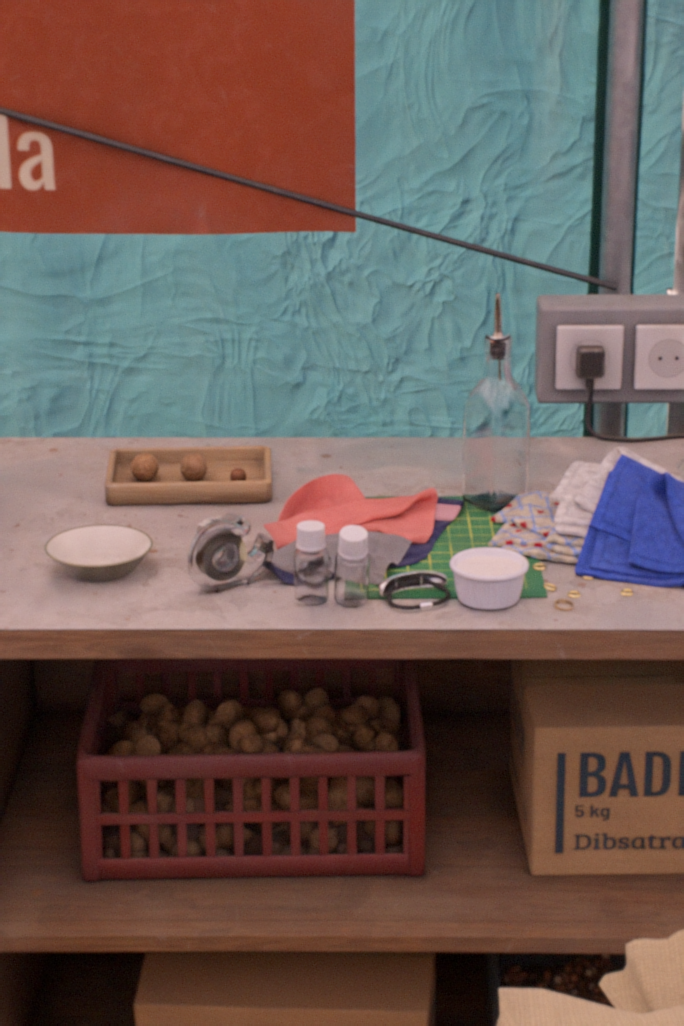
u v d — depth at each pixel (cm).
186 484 272.6
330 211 305.4
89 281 317.6
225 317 319.9
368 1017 273.0
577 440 293.8
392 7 302.2
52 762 294.6
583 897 263.4
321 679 290.2
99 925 258.6
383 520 266.3
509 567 246.4
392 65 304.9
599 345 291.2
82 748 263.5
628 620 241.9
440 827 278.3
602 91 305.5
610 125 301.8
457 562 247.1
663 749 262.2
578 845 266.2
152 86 300.0
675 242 315.5
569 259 314.4
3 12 297.0
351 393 322.6
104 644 241.6
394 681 290.5
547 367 294.2
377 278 316.1
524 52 303.7
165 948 257.1
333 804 267.3
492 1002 283.8
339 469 284.6
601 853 266.9
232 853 267.3
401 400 323.6
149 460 278.0
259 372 322.7
